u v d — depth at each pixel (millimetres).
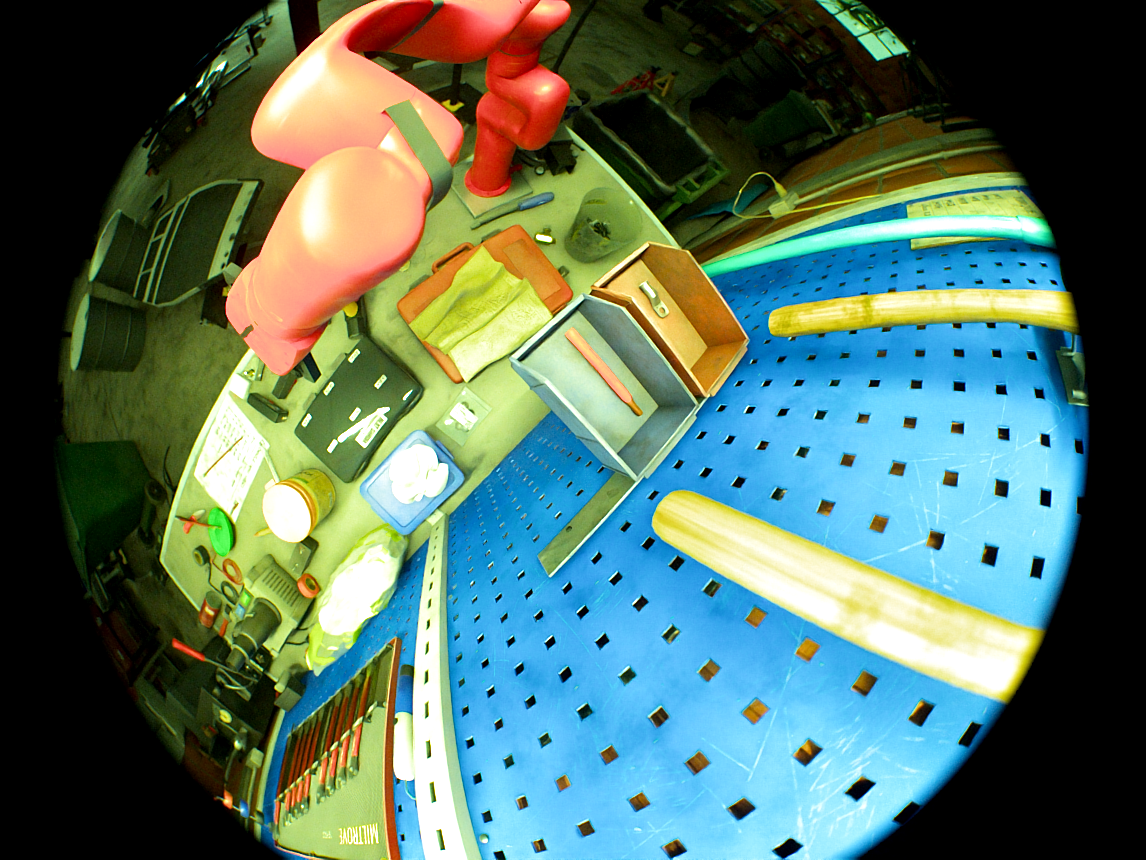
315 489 537
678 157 1063
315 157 86
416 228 122
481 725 177
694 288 338
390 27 59
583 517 320
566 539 309
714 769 76
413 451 542
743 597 148
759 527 121
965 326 99
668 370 304
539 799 99
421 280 626
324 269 96
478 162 557
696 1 1469
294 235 80
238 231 519
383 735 207
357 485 657
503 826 83
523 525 419
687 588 181
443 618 349
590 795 92
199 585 441
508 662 227
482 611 318
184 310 849
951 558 61
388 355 647
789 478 183
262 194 962
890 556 94
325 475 619
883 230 184
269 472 567
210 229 466
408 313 615
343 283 108
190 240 424
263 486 560
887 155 452
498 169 583
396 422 681
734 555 120
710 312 349
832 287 284
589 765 111
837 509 139
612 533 281
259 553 553
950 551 63
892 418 138
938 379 114
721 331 359
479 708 195
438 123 114
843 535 125
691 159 1035
